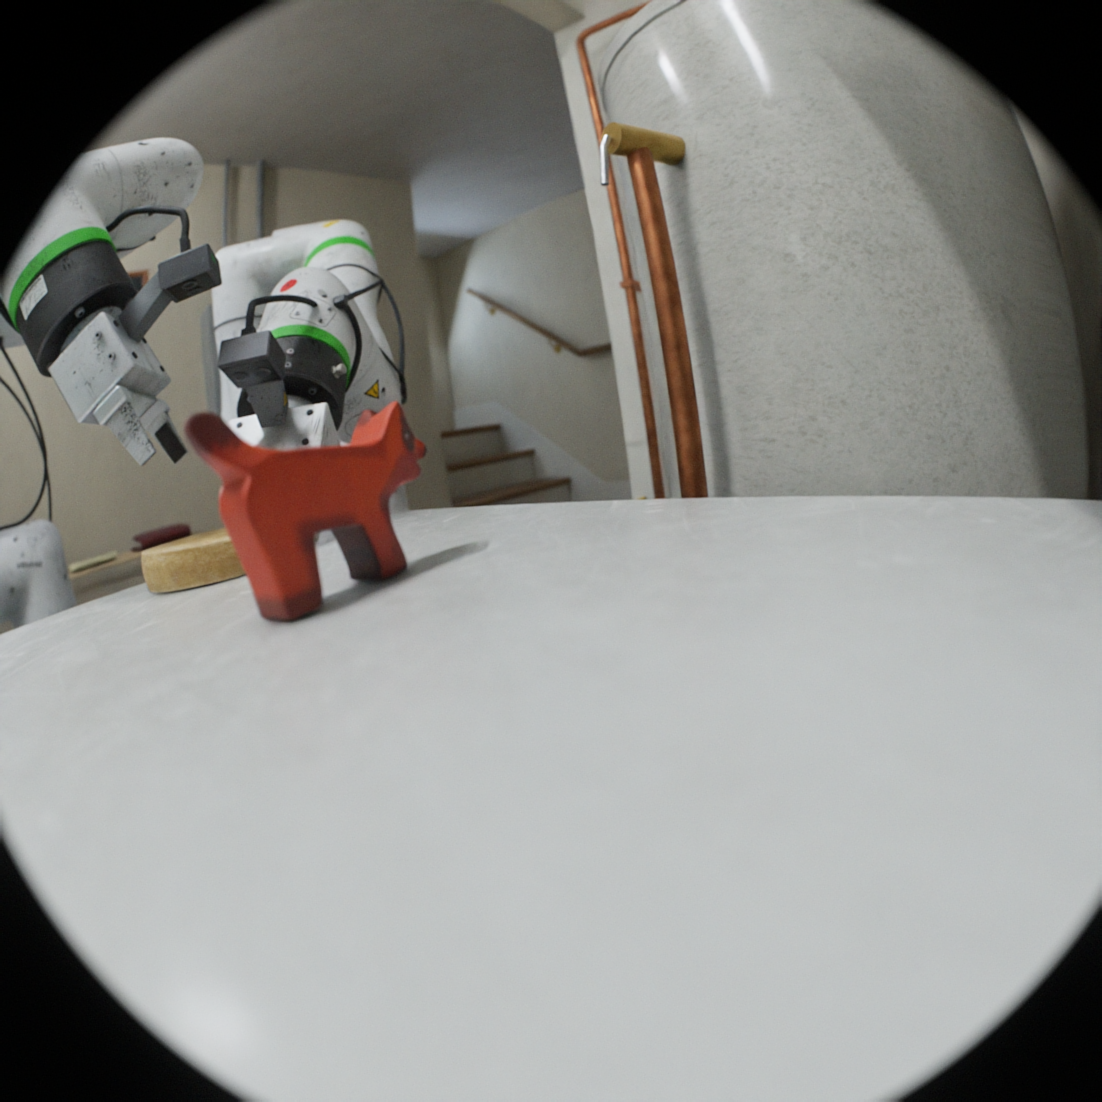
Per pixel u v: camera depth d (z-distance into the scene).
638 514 0.317
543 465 3.405
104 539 1.404
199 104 1.065
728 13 0.287
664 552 0.221
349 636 0.171
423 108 1.599
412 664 0.141
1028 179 0.271
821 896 0.051
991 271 0.286
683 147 0.378
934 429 0.331
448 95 1.542
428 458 2.528
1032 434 0.312
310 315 0.439
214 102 1.095
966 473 0.330
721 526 0.254
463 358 3.605
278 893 0.060
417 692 0.124
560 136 2.035
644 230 0.388
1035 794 0.052
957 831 0.052
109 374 0.255
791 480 0.406
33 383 1.118
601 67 0.441
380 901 0.059
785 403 0.391
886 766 0.070
